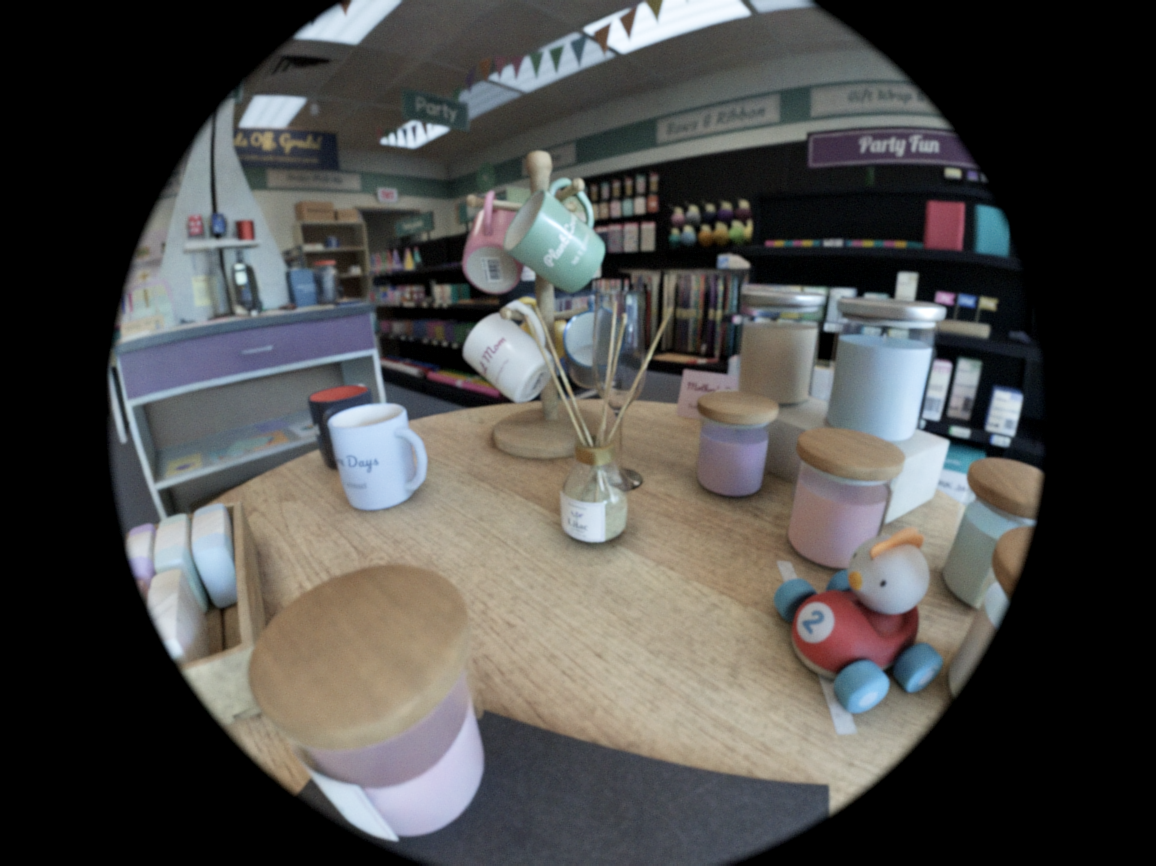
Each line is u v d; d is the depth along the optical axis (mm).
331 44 2602
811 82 3047
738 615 287
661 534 384
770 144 3360
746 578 323
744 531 384
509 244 484
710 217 3769
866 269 1630
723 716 215
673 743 202
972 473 262
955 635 241
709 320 3959
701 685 235
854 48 2683
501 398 2951
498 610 299
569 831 156
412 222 3855
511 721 209
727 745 198
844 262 1680
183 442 1495
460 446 598
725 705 221
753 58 3201
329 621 148
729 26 2712
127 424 1117
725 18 2574
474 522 411
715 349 3964
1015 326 1293
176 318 1419
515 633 279
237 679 196
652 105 4040
